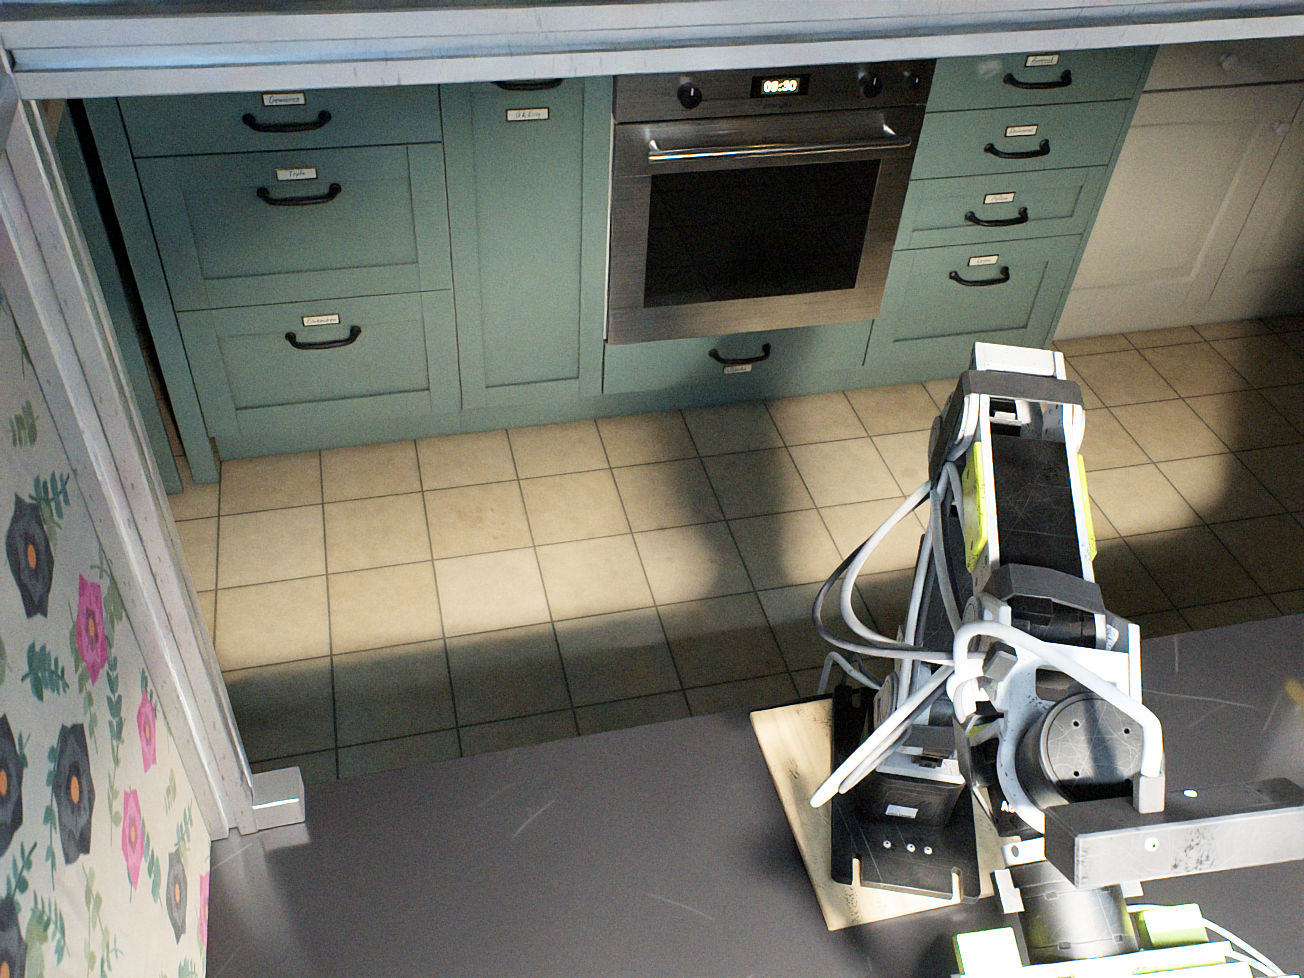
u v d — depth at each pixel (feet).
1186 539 7.943
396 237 6.947
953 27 2.223
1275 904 3.393
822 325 8.176
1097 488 8.283
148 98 6.054
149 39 1.868
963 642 2.031
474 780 3.539
